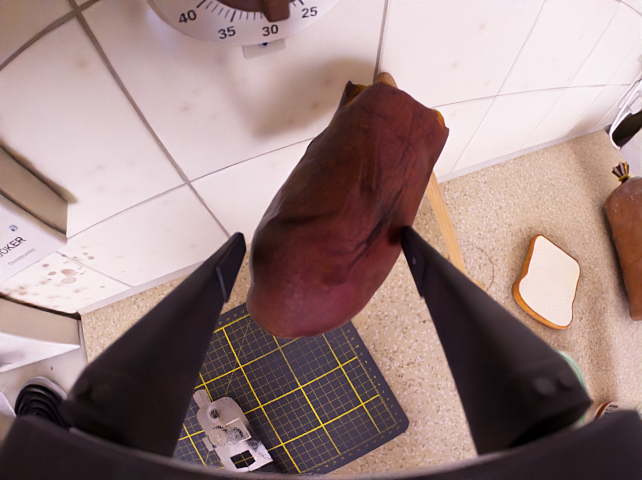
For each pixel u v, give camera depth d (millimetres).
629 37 181
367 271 120
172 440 56
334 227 114
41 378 297
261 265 118
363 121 126
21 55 71
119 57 105
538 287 321
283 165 246
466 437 273
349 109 135
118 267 281
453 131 292
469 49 183
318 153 136
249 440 268
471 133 308
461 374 67
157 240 269
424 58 183
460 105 251
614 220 332
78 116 120
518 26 165
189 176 210
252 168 234
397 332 323
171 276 347
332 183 121
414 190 134
